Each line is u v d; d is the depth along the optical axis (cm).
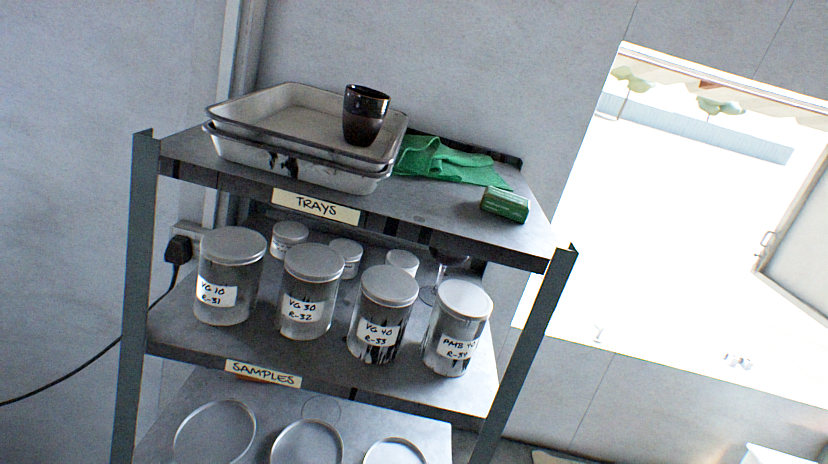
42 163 103.4
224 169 54.5
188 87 89.5
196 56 87.1
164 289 113.9
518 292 112.3
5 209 107.2
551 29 91.9
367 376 66.8
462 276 103.4
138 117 99.4
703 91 194.9
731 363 127.1
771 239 203.4
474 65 94.6
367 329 67.8
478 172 84.4
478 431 127.6
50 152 102.5
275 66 95.3
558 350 117.9
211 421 83.0
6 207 107.1
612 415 124.8
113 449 68.4
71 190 105.4
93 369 122.3
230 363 63.1
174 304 69.6
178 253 92.9
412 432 92.8
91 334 118.6
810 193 194.2
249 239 70.4
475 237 56.7
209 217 96.6
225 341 65.5
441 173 74.8
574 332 120.9
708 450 128.0
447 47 93.5
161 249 110.2
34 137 101.4
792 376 132.6
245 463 77.7
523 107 97.3
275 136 53.7
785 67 93.6
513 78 95.3
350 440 87.1
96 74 96.5
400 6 91.0
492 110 97.6
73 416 127.6
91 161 103.0
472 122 98.5
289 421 87.3
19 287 114.2
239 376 92.6
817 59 93.0
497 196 65.7
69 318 117.1
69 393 125.0
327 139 71.0
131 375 64.0
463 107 97.5
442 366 71.1
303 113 82.0
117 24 93.1
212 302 66.3
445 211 62.1
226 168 55.0
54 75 96.8
